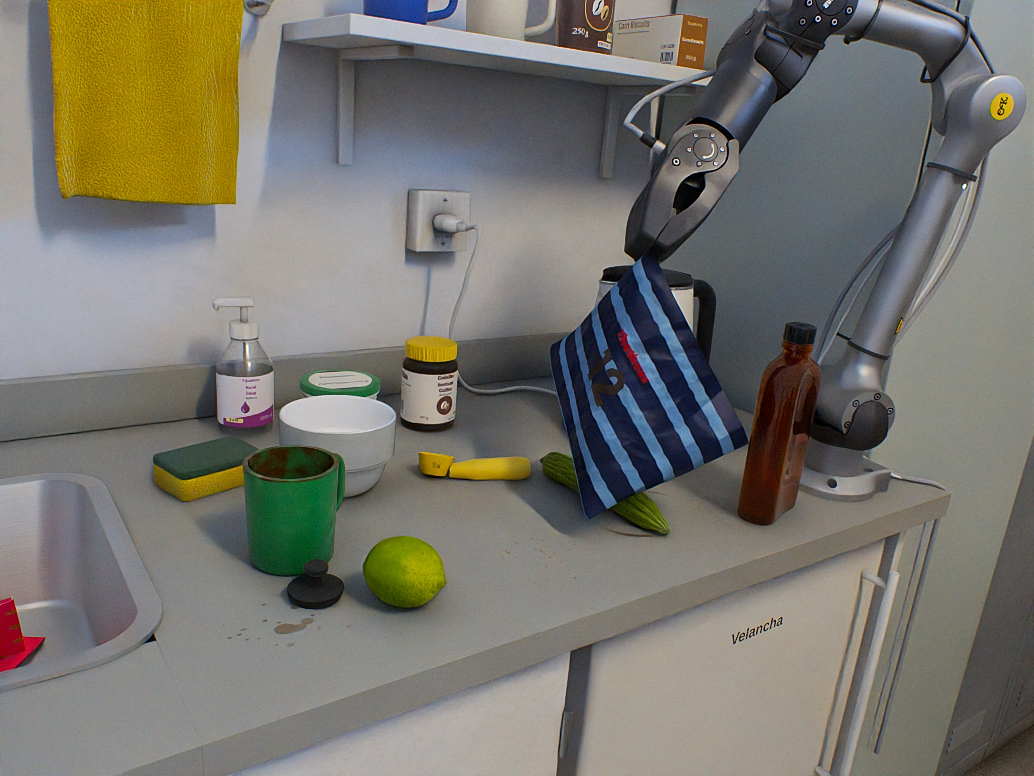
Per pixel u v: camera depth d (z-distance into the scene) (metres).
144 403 1.001
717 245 1.284
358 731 0.612
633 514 0.844
